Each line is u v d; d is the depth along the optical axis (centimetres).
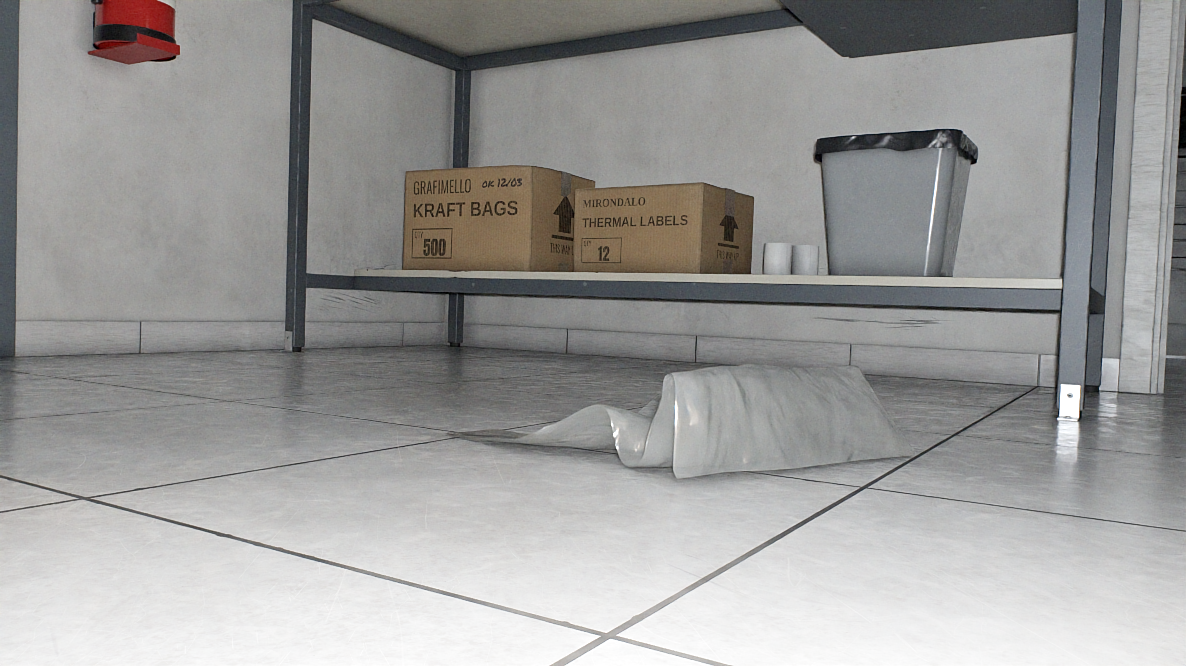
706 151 233.1
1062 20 173.4
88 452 75.9
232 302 215.4
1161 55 179.2
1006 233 195.7
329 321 241.3
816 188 217.9
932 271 167.7
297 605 40.3
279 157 224.9
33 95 174.8
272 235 224.2
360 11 228.3
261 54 218.8
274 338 225.4
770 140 223.9
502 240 216.4
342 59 240.6
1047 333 191.7
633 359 238.2
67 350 182.0
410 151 264.4
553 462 79.1
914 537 56.8
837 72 214.8
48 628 36.5
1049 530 60.0
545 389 146.2
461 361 206.2
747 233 209.2
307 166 219.5
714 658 35.9
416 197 229.7
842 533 57.2
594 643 37.1
